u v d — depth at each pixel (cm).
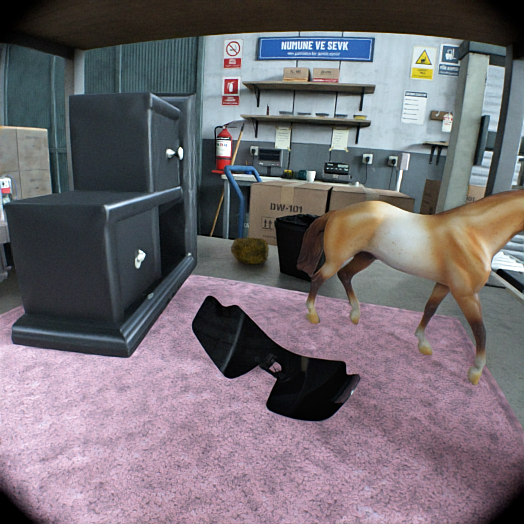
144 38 53.8
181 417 18.1
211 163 327.9
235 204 333.9
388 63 257.2
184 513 12.5
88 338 22.6
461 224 21.1
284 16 43.2
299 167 304.9
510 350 28.0
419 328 26.2
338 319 31.8
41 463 13.7
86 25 46.3
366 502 13.5
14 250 22.4
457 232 21.0
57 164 369.8
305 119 272.5
